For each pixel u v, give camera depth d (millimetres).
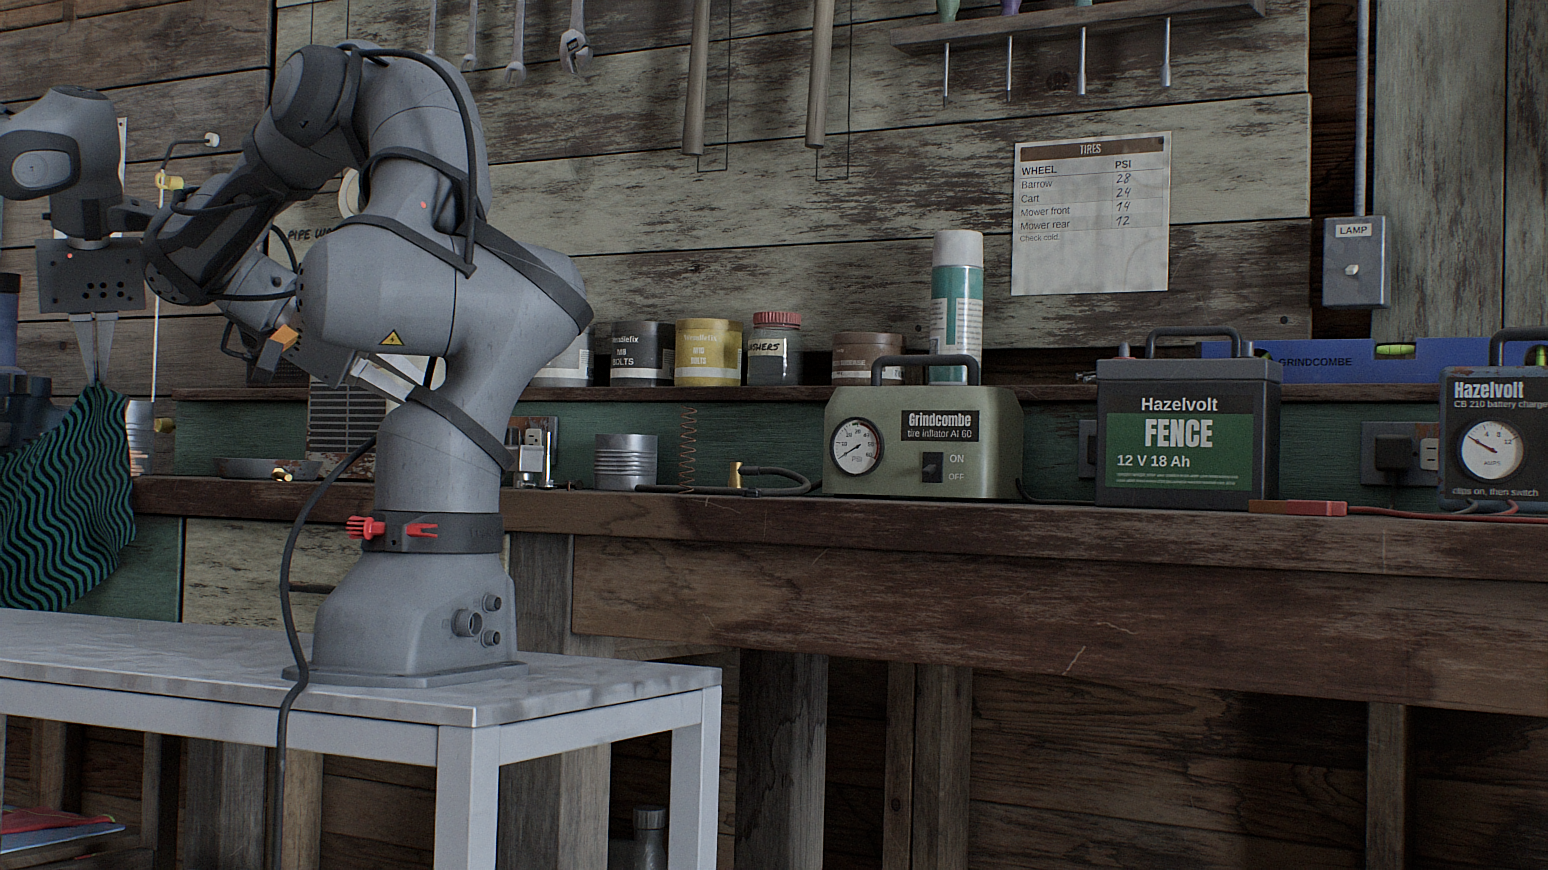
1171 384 1890
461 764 1336
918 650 1730
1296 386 2002
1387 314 2081
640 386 2514
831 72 2487
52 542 2337
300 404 2830
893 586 1747
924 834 2381
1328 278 2077
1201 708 2286
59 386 3325
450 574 1520
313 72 1750
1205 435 1871
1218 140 2195
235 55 3116
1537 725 2079
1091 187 2277
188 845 2955
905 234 2415
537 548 1973
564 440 2552
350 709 1387
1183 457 1880
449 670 1497
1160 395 1894
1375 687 1506
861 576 1766
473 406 1555
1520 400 1652
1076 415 2150
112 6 3327
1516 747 2090
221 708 1451
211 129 3140
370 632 1466
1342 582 1524
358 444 2561
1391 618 1502
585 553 1944
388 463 1555
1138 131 2250
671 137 2624
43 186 2171
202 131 3152
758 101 2548
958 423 2054
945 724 2378
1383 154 2092
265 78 3077
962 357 2115
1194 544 1553
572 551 1953
